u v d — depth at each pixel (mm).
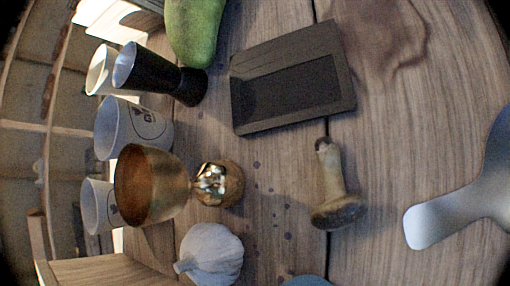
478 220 106
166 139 245
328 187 150
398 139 144
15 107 943
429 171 131
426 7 130
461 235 112
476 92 112
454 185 120
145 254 279
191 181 176
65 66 1242
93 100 1391
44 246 878
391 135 147
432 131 131
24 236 933
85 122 1445
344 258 156
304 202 176
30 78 1029
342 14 168
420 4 133
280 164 189
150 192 170
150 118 226
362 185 155
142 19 270
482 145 109
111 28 285
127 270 247
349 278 152
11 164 918
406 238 134
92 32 288
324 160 154
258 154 200
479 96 111
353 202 129
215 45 218
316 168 174
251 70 201
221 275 171
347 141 163
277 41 192
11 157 920
